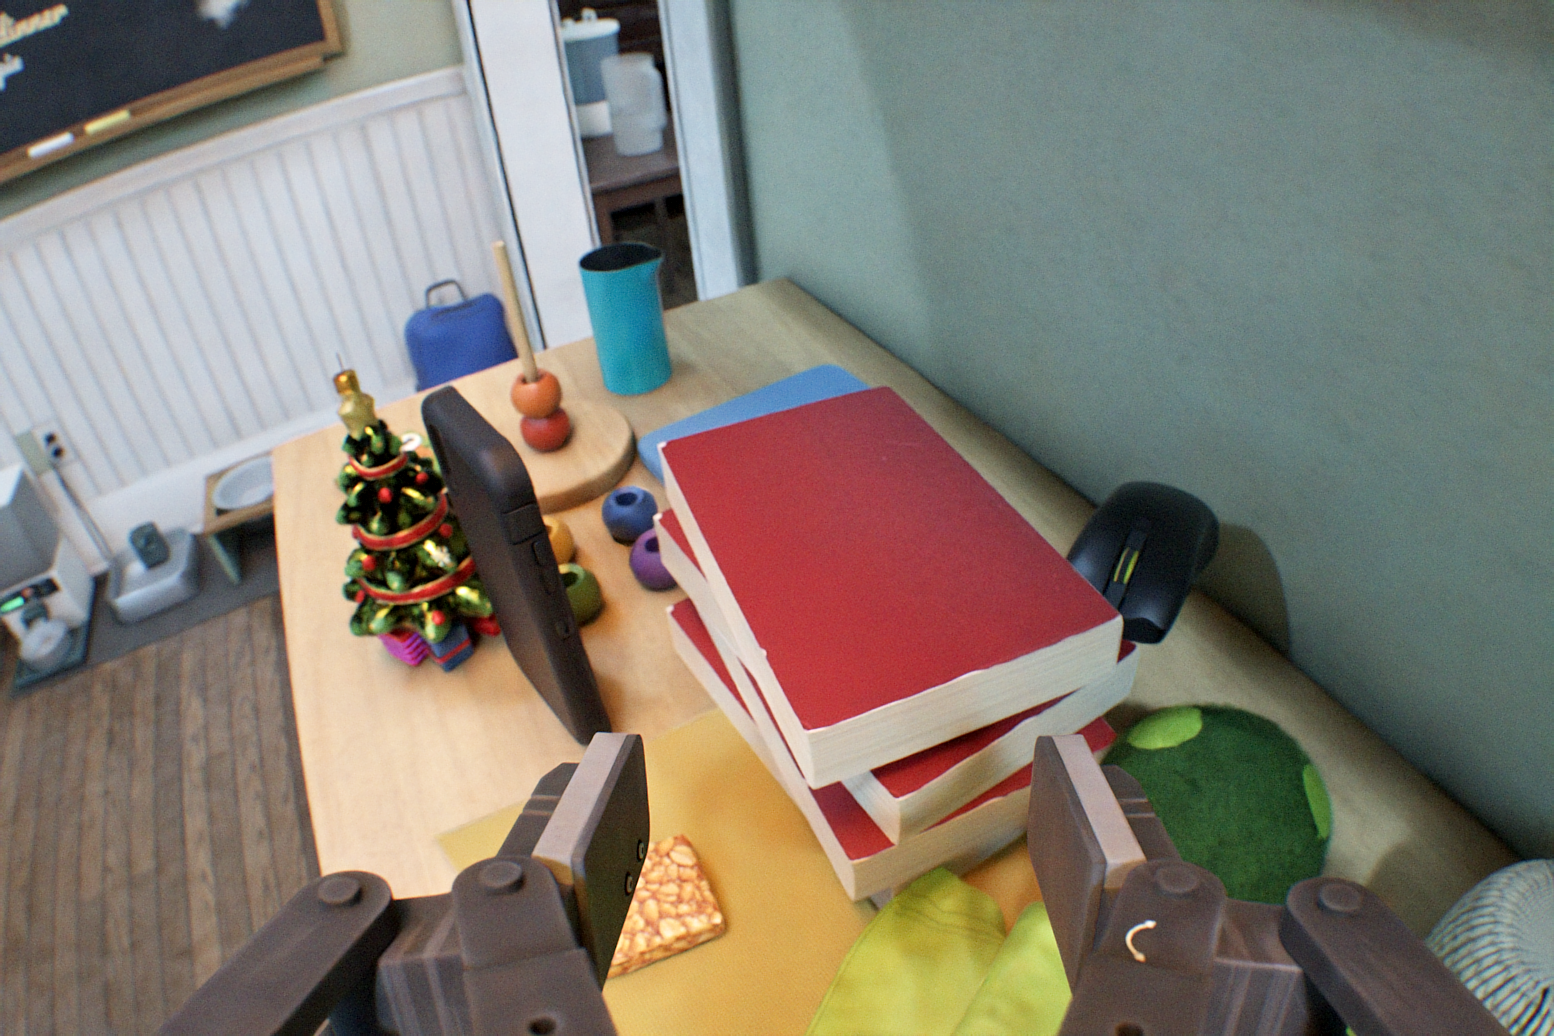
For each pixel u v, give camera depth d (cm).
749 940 32.5
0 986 111.1
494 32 160.8
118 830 137.6
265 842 136.6
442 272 207.7
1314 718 38.0
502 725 41.4
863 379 62.8
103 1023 108.8
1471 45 23.4
